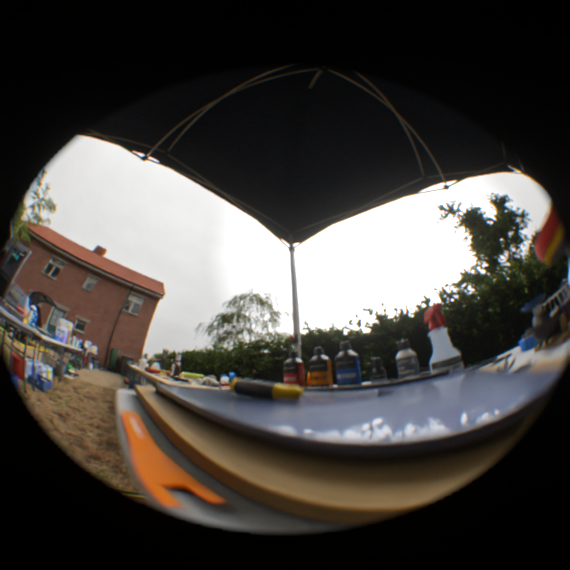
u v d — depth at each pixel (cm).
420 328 90.6
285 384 50.9
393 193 107.4
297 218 147.8
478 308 63.0
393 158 80.0
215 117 48.5
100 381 197.2
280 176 110.3
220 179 102.0
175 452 5.5
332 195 125.2
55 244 272.0
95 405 76.2
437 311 30.4
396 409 7.6
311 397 20.5
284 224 152.7
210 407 11.0
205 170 91.3
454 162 53.2
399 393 13.3
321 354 52.9
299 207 137.8
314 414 9.9
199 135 61.3
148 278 1000.7
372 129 61.4
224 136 67.8
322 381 45.5
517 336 37.9
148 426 8.6
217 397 17.6
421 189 87.0
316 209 138.7
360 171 98.0
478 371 9.5
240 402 15.4
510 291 47.6
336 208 135.9
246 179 107.2
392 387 19.6
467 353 61.9
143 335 627.0
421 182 89.3
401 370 33.1
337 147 84.3
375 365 38.2
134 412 10.6
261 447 6.4
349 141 76.8
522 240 303.3
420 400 8.1
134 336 588.9
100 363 402.1
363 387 24.9
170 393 15.6
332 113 54.3
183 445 5.5
